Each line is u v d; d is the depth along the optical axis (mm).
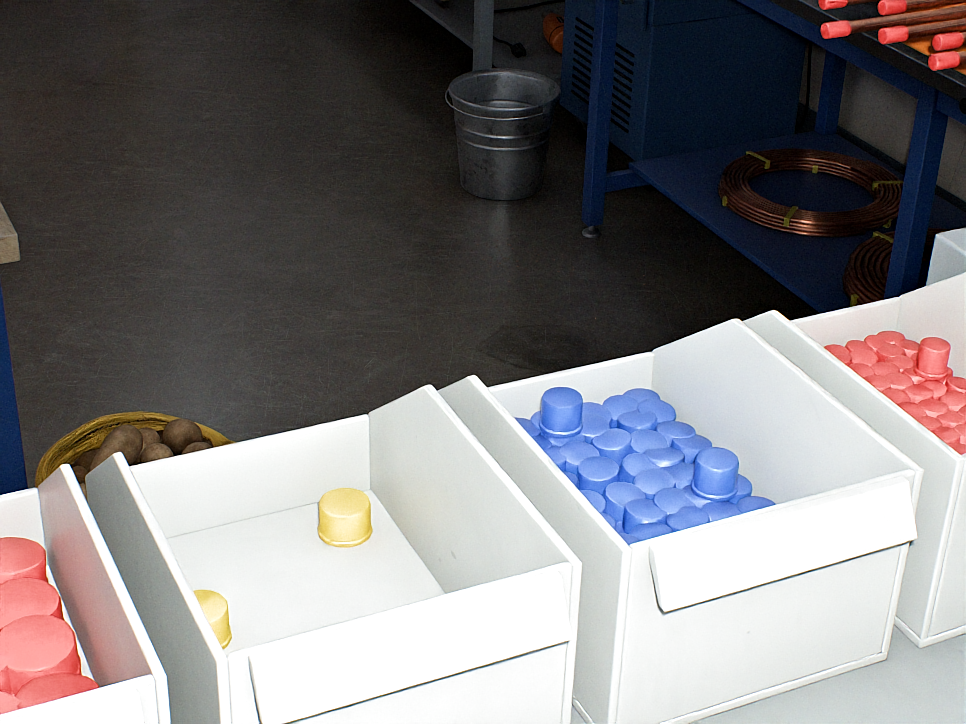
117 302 3652
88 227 3969
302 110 4645
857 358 665
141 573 494
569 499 491
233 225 4001
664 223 4080
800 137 4149
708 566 472
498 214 4097
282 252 3884
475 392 541
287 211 4077
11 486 2339
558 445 604
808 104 4276
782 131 4276
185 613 444
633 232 4031
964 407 634
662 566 466
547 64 4546
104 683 497
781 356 561
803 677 528
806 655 523
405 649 437
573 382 628
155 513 574
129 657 444
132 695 408
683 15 3972
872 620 529
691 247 3969
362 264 3843
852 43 2882
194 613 436
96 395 3316
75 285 3714
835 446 540
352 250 3904
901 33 823
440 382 3398
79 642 531
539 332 3590
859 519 492
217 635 528
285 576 565
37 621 508
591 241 3982
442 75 4913
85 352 3461
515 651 449
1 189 4139
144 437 2415
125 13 5309
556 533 471
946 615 545
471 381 543
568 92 4405
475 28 4344
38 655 497
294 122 4568
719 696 514
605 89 3811
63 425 3218
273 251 3887
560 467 593
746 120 4208
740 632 503
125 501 495
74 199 4101
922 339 651
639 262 3893
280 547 579
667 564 467
